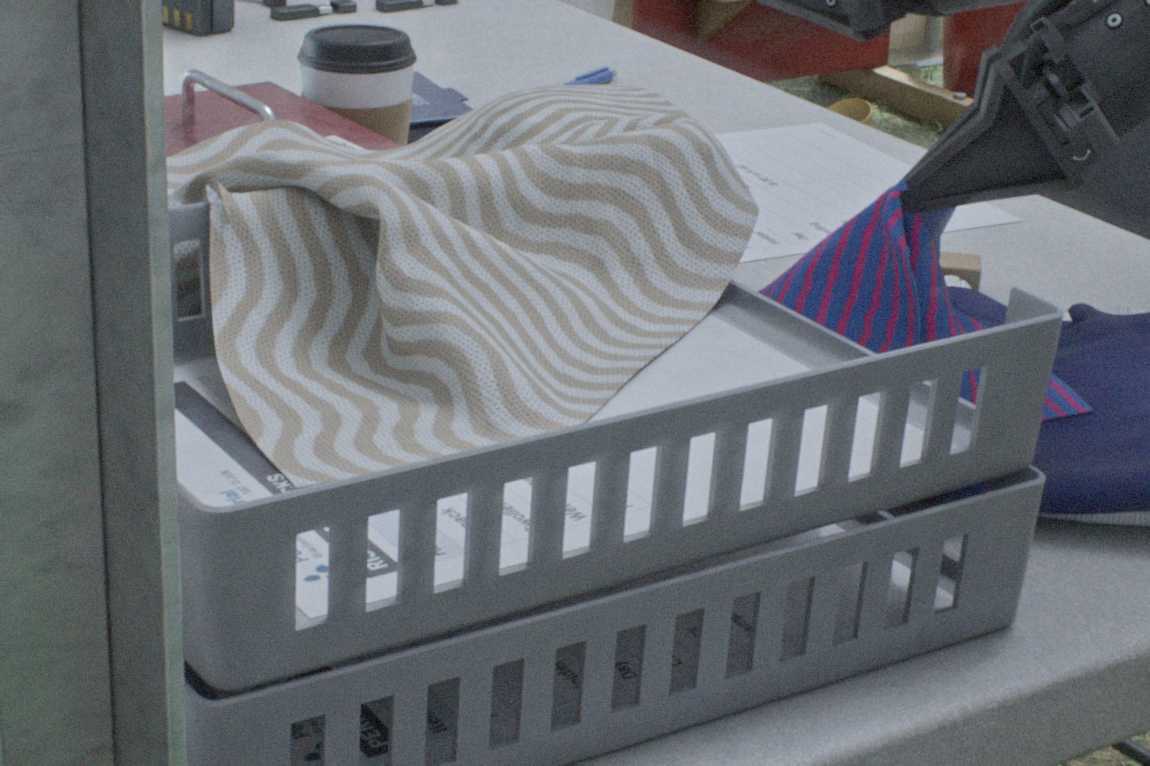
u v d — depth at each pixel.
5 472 0.396
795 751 0.771
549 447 0.696
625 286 0.960
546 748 0.745
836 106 4.011
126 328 0.383
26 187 0.379
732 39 4.085
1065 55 0.978
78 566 0.411
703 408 0.727
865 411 0.869
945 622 0.833
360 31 1.248
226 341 0.861
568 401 0.862
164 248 0.368
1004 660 0.836
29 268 0.384
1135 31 0.929
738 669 0.810
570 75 1.578
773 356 0.918
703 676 0.772
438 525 0.764
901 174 1.391
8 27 0.367
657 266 0.966
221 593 0.649
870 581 0.800
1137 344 1.078
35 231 0.383
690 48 4.039
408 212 0.875
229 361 0.855
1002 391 0.808
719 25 3.978
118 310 0.384
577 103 1.088
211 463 0.802
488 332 0.871
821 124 1.487
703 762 0.763
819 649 0.800
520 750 0.738
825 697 0.806
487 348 0.851
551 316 0.920
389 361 0.884
